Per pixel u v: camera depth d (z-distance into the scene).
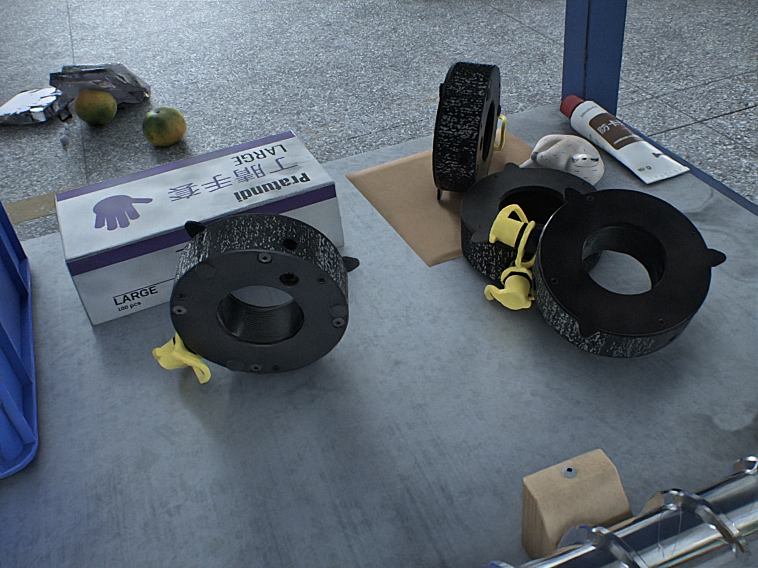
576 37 0.863
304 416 0.541
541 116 0.890
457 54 1.630
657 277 0.564
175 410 0.558
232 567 0.448
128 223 0.644
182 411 0.556
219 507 0.484
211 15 2.028
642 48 1.558
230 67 1.698
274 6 2.039
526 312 0.609
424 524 0.459
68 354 0.621
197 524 0.475
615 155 0.778
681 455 0.482
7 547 0.475
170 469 0.513
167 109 1.378
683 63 1.478
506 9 1.837
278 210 0.662
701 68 1.451
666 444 0.490
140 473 0.513
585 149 0.736
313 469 0.501
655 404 0.518
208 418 0.548
